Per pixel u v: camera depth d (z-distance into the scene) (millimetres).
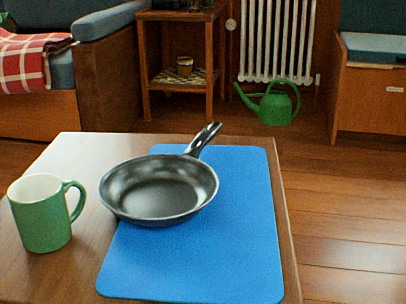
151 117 2154
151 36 2204
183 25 2301
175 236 594
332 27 2092
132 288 501
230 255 555
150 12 1969
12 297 487
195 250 566
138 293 493
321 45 2174
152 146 864
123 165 719
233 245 574
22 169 1663
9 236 598
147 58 2176
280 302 481
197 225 617
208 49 1864
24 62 1566
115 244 578
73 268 538
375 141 1837
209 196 656
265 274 520
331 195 1457
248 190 704
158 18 1845
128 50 1906
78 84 1652
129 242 583
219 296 488
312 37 2040
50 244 558
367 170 1613
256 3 2148
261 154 823
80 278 521
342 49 1652
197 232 602
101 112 1690
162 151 842
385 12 1906
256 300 480
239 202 671
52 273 528
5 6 2255
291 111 2018
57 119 1757
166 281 512
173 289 499
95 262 549
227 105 2297
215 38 2294
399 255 1152
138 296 489
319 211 1370
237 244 576
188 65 2071
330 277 1088
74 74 1655
